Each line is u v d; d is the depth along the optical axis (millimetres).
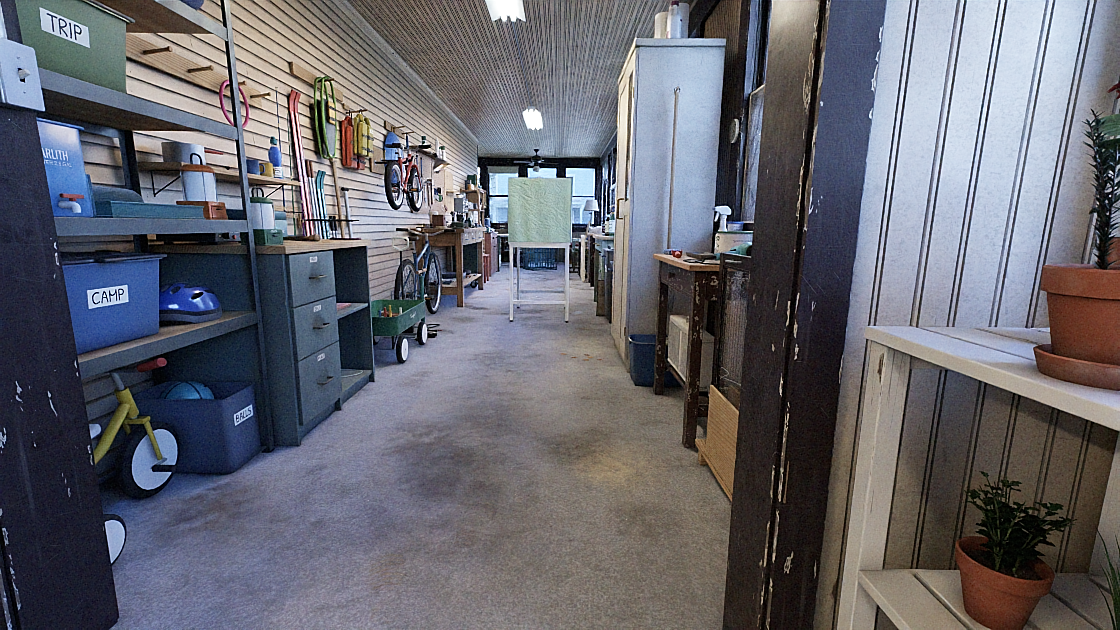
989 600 728
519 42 4892
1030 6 821
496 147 11561
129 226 1473
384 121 4963
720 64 3057
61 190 1289
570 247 12745
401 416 2615
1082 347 530
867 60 823
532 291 5972
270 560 1498
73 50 1369
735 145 3033
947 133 857
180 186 2317
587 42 4868
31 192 1053
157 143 2190
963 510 982
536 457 2168
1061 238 887
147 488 1807
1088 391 508
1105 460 959
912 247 892
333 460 2127
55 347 1104
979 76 840
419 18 4354
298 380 2225
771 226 989
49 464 1095
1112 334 509
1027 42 830
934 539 992
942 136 858
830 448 945
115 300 1495
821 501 964
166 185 2154
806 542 980
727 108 3283
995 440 955
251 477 1982
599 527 1671
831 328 904
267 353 2181
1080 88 843
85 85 1338
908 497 977
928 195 878
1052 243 888
